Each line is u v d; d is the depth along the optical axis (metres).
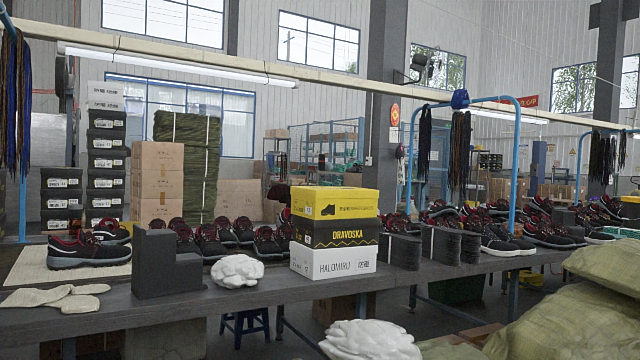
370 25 5.638
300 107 12.587
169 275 1.369
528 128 14.722
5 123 1.669
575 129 13.330
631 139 11.976
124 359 2.262
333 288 1.612
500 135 15.678
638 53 11.875
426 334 2.983
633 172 11.920
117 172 2.513
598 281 1.813
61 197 2.365
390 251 1.941
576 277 4.817
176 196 4.507
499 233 2.367
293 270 1.756
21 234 2.052
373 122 5.546
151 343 2.313
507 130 15.442
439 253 2.019
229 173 11.545
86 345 2.462
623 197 3.283
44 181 2.317
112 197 2.511
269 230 1.999
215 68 2.152
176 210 4.521
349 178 6.178
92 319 1.187
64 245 1.599
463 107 2.895
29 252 1.862
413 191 14.242
